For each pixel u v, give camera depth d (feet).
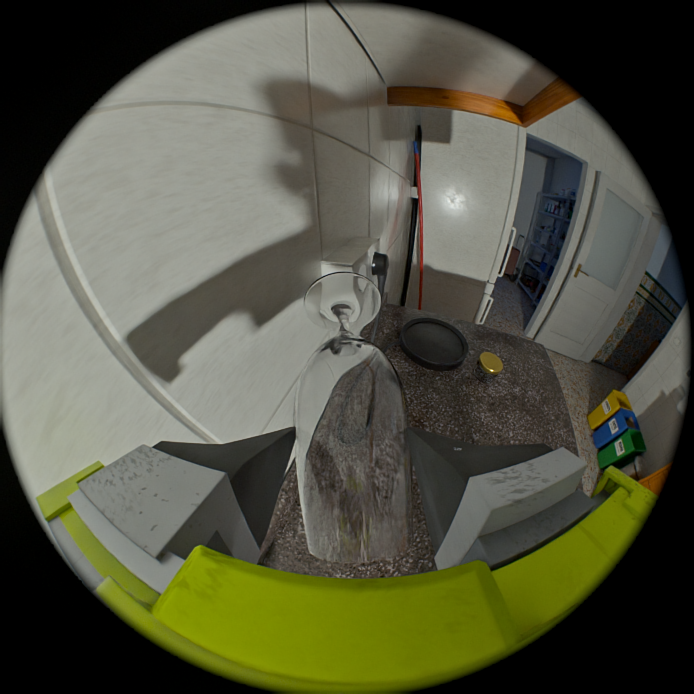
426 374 1.374
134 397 0.209
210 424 0.382
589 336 4.043
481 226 3.110
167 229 0.202
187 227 0.233
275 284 0.502
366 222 1.057
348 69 0.320
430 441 0.226
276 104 0.236
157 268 0.211
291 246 0.514
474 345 1.569
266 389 0.576
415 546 0.622
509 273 9.658
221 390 0.404
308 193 0.496
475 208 2.926
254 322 0.465
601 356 4.298
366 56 0.331
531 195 6.618
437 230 3.597
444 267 4.084
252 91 0.170
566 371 4.557
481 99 0.474
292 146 0.354
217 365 0.381
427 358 1.416
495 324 6.554
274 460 0.226
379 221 1.325
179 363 0.290
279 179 0.374
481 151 2.072
